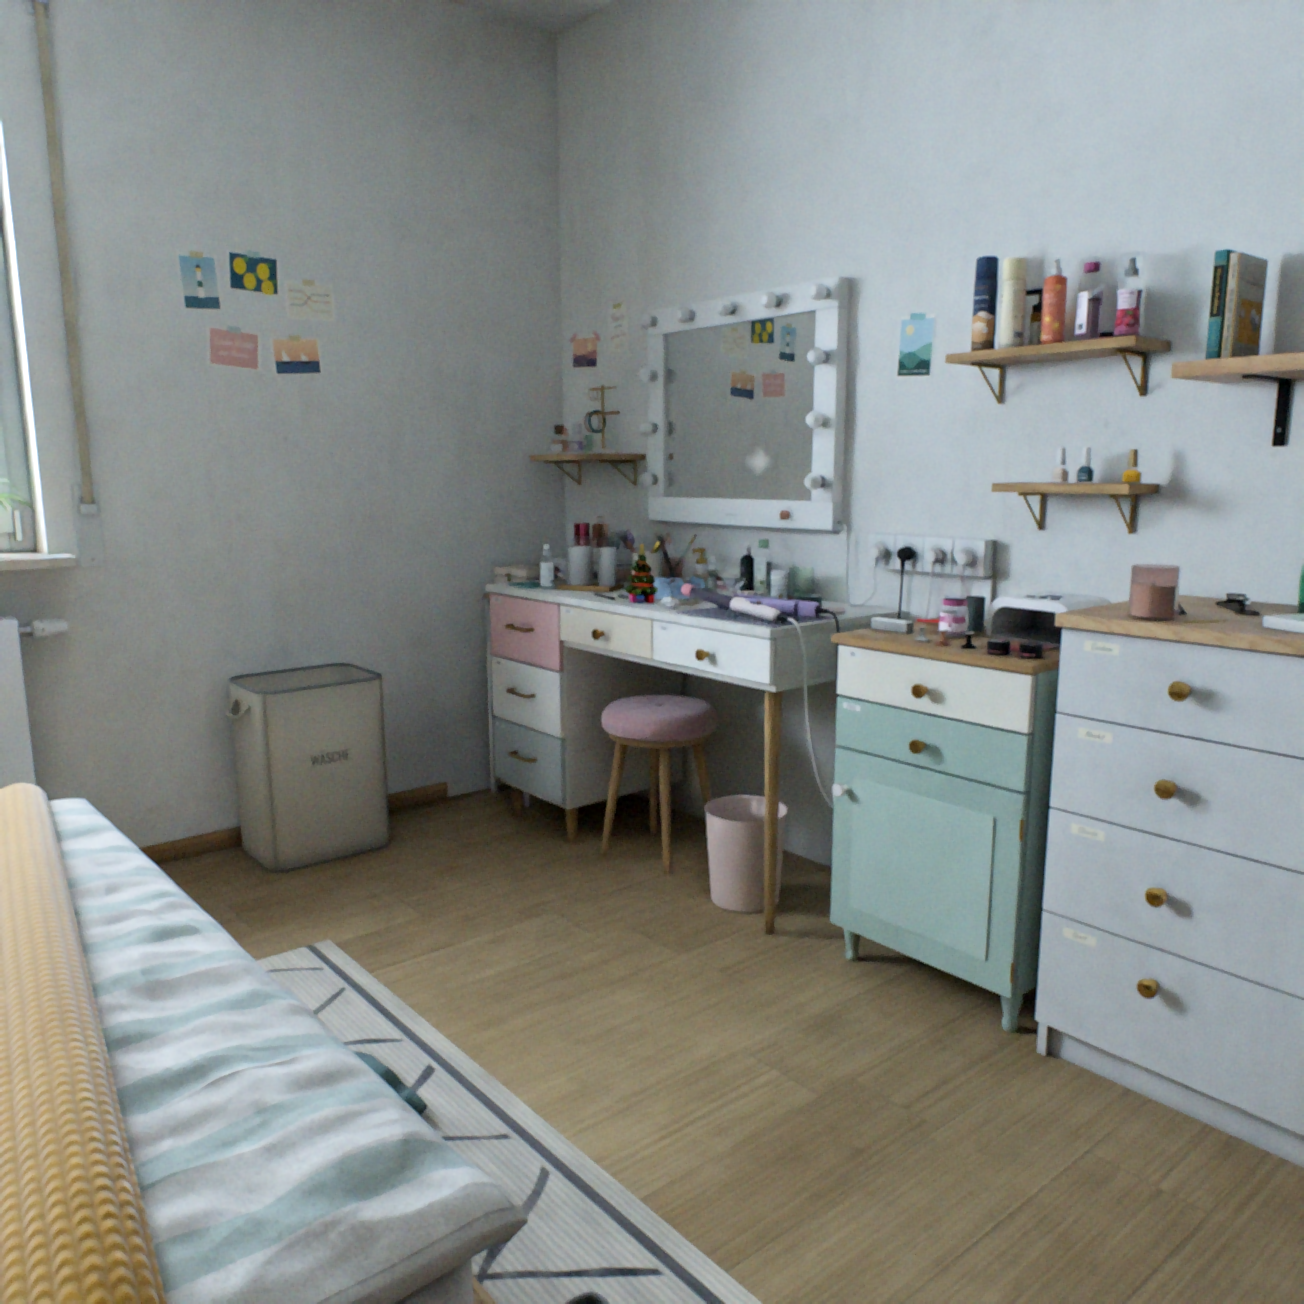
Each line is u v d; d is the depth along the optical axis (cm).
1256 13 189.4
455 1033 209.3
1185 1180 165.3
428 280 328.9
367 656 333.3
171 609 293.4
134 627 287.9
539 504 366.9
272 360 301.6
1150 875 178.0
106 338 273.8
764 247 286.9
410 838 319.6
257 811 294.4
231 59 283.7
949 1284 144.5
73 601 277.4
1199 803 170.3
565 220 353.9
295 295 303.2
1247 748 164.2
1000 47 227.7
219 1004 107.5
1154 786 172.9
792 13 270.0
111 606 283.4
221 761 308.2
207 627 300.4
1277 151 189.5
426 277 328.3
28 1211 73.6
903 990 225.7
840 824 232.0
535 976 232.6
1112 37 209.3
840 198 265.3
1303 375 184.7
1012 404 235.6
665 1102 186.2
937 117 241.5
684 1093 188.9
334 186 306.1
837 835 233.1
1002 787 201.2
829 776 291.7
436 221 327.9
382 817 309.7
